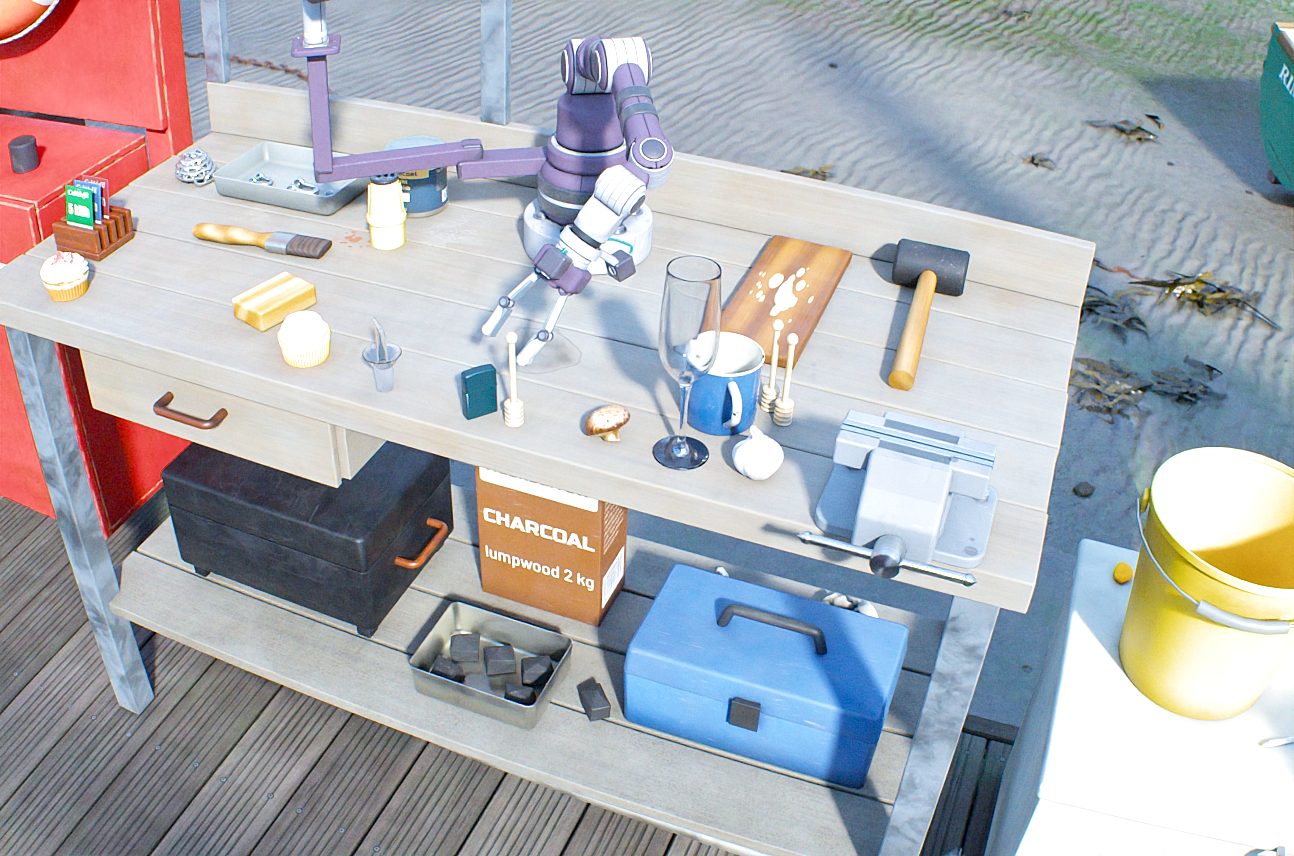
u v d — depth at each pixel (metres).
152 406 1.527
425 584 1.959
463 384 1.298
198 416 1.502
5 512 2.400
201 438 1.523
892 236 1.646
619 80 1.299
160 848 1.778
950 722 1.334
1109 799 1.330
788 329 1.478
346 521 1.749
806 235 1.690
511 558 1.889
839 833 1.605
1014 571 1.168
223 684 2.081
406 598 1.930
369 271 1.575
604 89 1.330
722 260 1.647
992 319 1.562
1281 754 1.380
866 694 1.617
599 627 1.906
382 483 1.824
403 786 1.938
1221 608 1.310
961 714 1.322
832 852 1.579
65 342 1.469
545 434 1.308
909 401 1.397
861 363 1.456
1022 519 1.233
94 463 2.047
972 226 1.597
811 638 1.699
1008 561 1.179
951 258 1.571
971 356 1.486
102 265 1.567
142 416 1.546
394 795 1.921
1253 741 1.399
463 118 1.780
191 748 1.954
